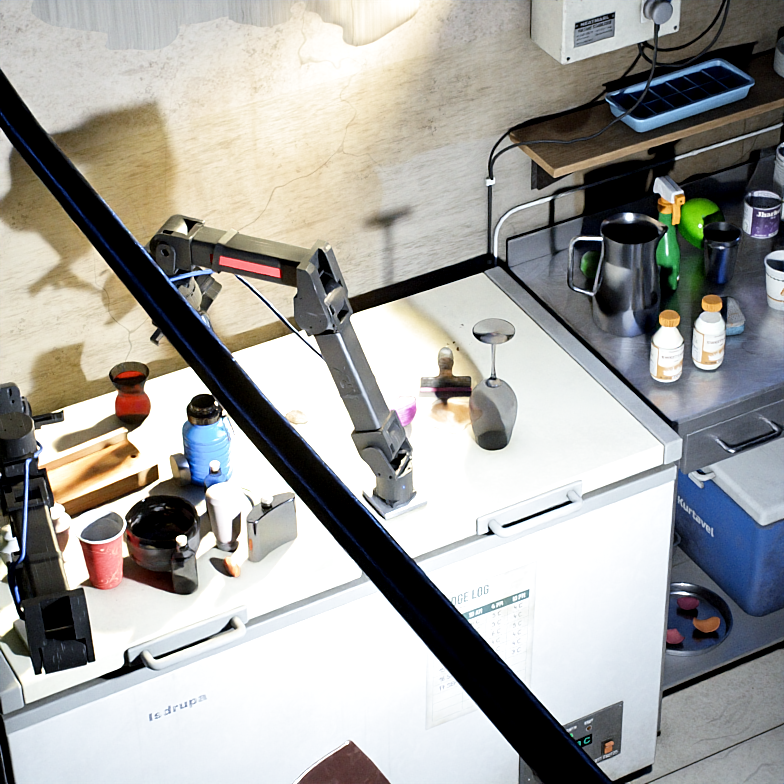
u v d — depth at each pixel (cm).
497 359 390.3
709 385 393.6
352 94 386.6
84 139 364.6
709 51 422.8
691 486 445.4
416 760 383.6
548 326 397.8
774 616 443.1
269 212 391.4
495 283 409.7
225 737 356.5
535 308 402.4
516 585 371.8
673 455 372.3
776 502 426.2
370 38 381.9
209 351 133.1
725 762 429.5
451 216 412.9
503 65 399.8
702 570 454.0
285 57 375.5
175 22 361.2
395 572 115.5
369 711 370.6
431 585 114.6
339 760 315.1
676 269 414.1
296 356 392.1
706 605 445.7
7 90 158.0
